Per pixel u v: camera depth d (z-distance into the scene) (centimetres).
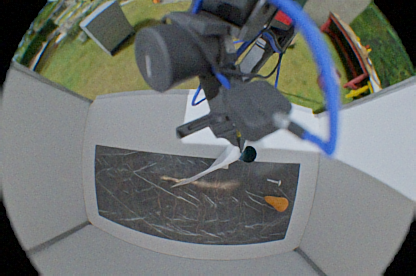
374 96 16.6
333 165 41.2
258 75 14.0
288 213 49.8
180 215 49.5
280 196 50.5
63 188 33.9
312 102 135.1
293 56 141.4
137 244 47.6
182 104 53.2
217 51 9.9
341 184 34.2
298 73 140.5
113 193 49.6
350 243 17.8
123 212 48.9
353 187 27.1
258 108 8.8
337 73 94.5
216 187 50.7
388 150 12.7
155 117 52.7
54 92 25.2
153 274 31.4
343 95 136.5
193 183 50.7
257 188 50.8
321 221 39.6
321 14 105.9
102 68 139.0
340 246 21.8
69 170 40.1
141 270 31.5
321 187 46.8
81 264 16.8
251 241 48.6
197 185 50.7
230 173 51.2
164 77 8.2
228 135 16.7
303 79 136.1
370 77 68.4
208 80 13.2
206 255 47.9
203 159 51.5
